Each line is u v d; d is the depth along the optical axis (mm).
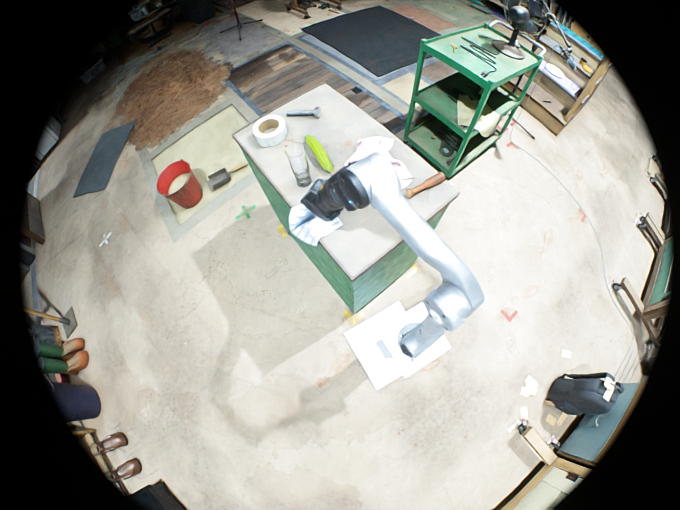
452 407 1338
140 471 1179
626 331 1369
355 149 901
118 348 1500
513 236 1672
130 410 1349
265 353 1488
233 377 1442
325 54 2450
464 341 1463
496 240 1667
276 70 2386
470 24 2757
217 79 2411
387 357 1333
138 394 1392
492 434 1260
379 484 1204
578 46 1639
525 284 1556
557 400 1197
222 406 1381
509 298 1532
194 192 1777
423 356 788
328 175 867
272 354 1485
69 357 1353
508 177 1837
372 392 1394
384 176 379
